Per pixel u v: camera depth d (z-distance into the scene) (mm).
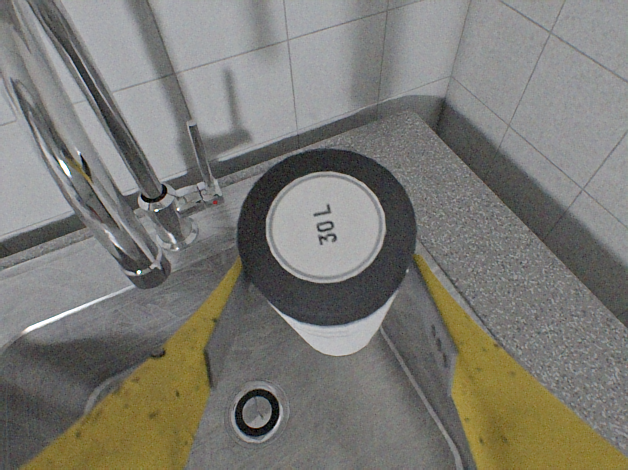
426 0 571
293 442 534
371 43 583
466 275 477
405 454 523
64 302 469
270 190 150
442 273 475
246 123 588
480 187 553
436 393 523
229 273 143
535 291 463
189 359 98
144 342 568
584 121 516
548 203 624
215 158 610
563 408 83
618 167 499
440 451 524
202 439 540
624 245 533
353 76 613
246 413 553
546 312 448
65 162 174
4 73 160
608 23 445
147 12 423
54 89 169
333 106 640
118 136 370
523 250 494
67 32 291
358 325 166
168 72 480
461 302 453
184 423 89
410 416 548
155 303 519
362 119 693
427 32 615
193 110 533
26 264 498
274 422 548
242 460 524
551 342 429
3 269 500
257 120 593
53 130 169
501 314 448
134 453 73
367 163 152
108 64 444
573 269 630
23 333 452
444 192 549
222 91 531
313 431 541
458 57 678
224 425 549
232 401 564
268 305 645
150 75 473
